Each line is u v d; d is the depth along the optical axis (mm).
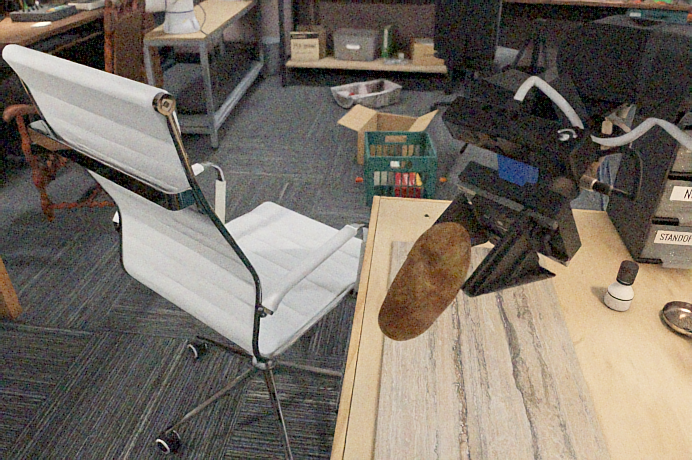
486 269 407
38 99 984
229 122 3596
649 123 400
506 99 479
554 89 442
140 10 2353
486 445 490
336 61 4236
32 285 2067
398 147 2903
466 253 392
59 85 859
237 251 914
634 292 689
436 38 3334
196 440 1480
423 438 496
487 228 486
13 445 1453
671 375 566
